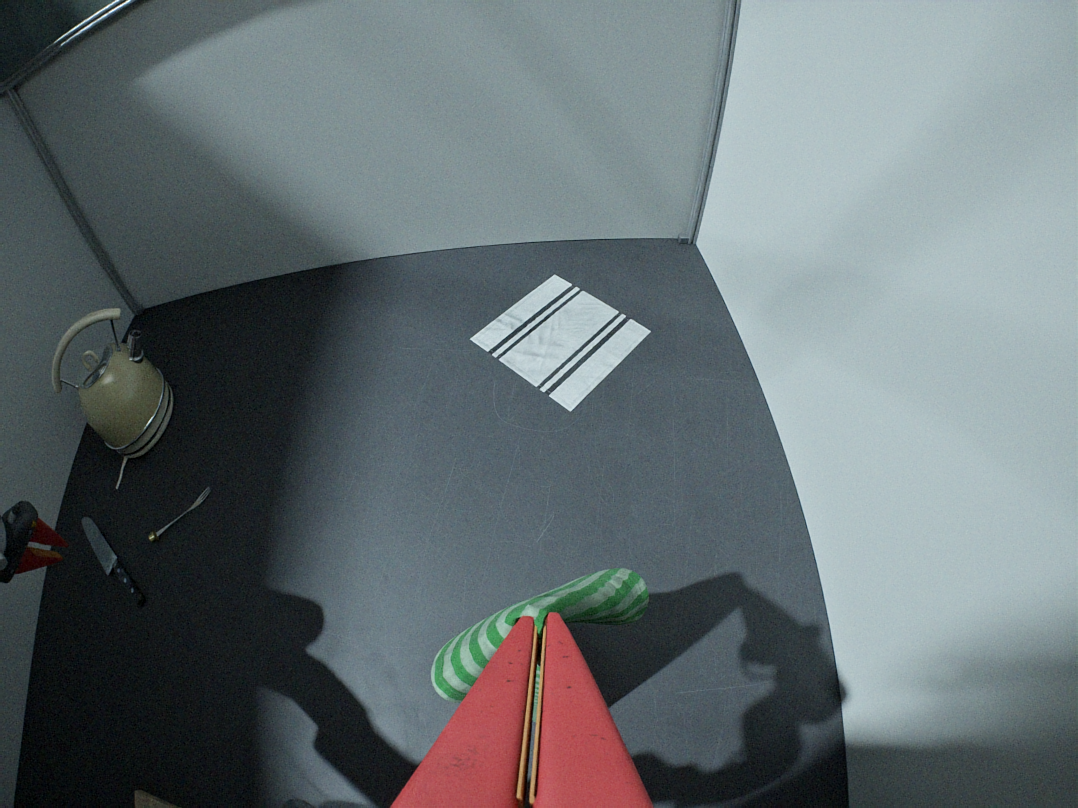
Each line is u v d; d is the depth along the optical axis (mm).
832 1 315
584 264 926
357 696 485
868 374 454
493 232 942
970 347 282
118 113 504
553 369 774
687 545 602
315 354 810
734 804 379
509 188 856
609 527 622
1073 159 125
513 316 844
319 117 668
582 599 205
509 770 95
